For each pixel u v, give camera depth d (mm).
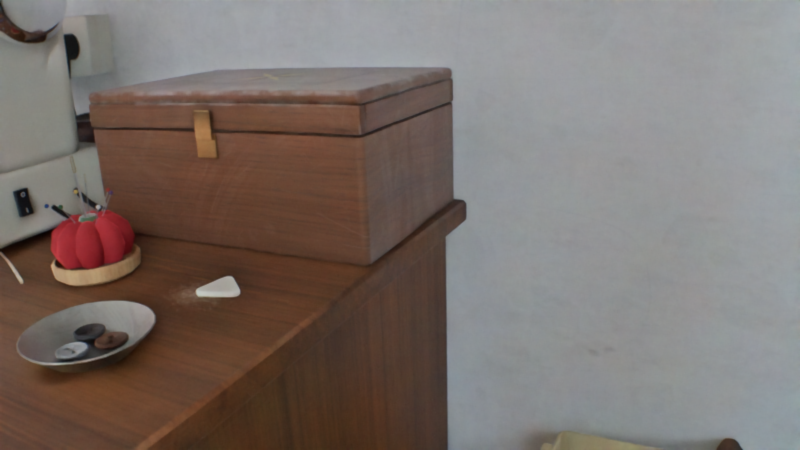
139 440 313
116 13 854
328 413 511
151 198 599
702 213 615
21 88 573
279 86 530
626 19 588
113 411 337
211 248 579
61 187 630
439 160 638
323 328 456
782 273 597
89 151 659
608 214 657
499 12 638
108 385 362
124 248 526
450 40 669
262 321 438
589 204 662
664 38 579
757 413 651
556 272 702
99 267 543
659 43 583
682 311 654
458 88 683
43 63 591
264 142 525
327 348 498
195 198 576
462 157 706
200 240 589
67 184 637
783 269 596
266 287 492
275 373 408
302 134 510
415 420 682
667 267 647
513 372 765
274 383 438
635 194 638
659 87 596
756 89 558
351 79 558
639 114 612
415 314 648
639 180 632
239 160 541
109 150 604
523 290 725
